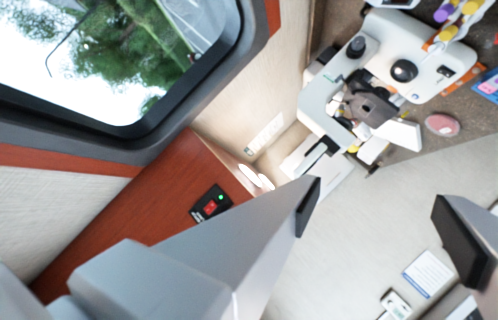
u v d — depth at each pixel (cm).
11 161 33.3
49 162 38.0
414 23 46.1
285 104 107.0
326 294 124.2
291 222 6.0
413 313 114.3
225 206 52.5
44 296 59.4
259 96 79.8
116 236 57.9
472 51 42.4
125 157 50.6
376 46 52.6
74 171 43.3
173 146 58.9
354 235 126.2
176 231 54.6
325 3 62.5
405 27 46.4
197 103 55.7
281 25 58.3
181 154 57.9
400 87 59.1
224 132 80.6
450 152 123.2
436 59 45.4
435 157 124.3
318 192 8.6
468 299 102.1
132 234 57.0
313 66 74.3
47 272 60.5
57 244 57.3
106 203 59.8
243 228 5.1
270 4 48.8
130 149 50.9
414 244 119.3
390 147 99.2
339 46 72.8
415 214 121.6
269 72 72.2
